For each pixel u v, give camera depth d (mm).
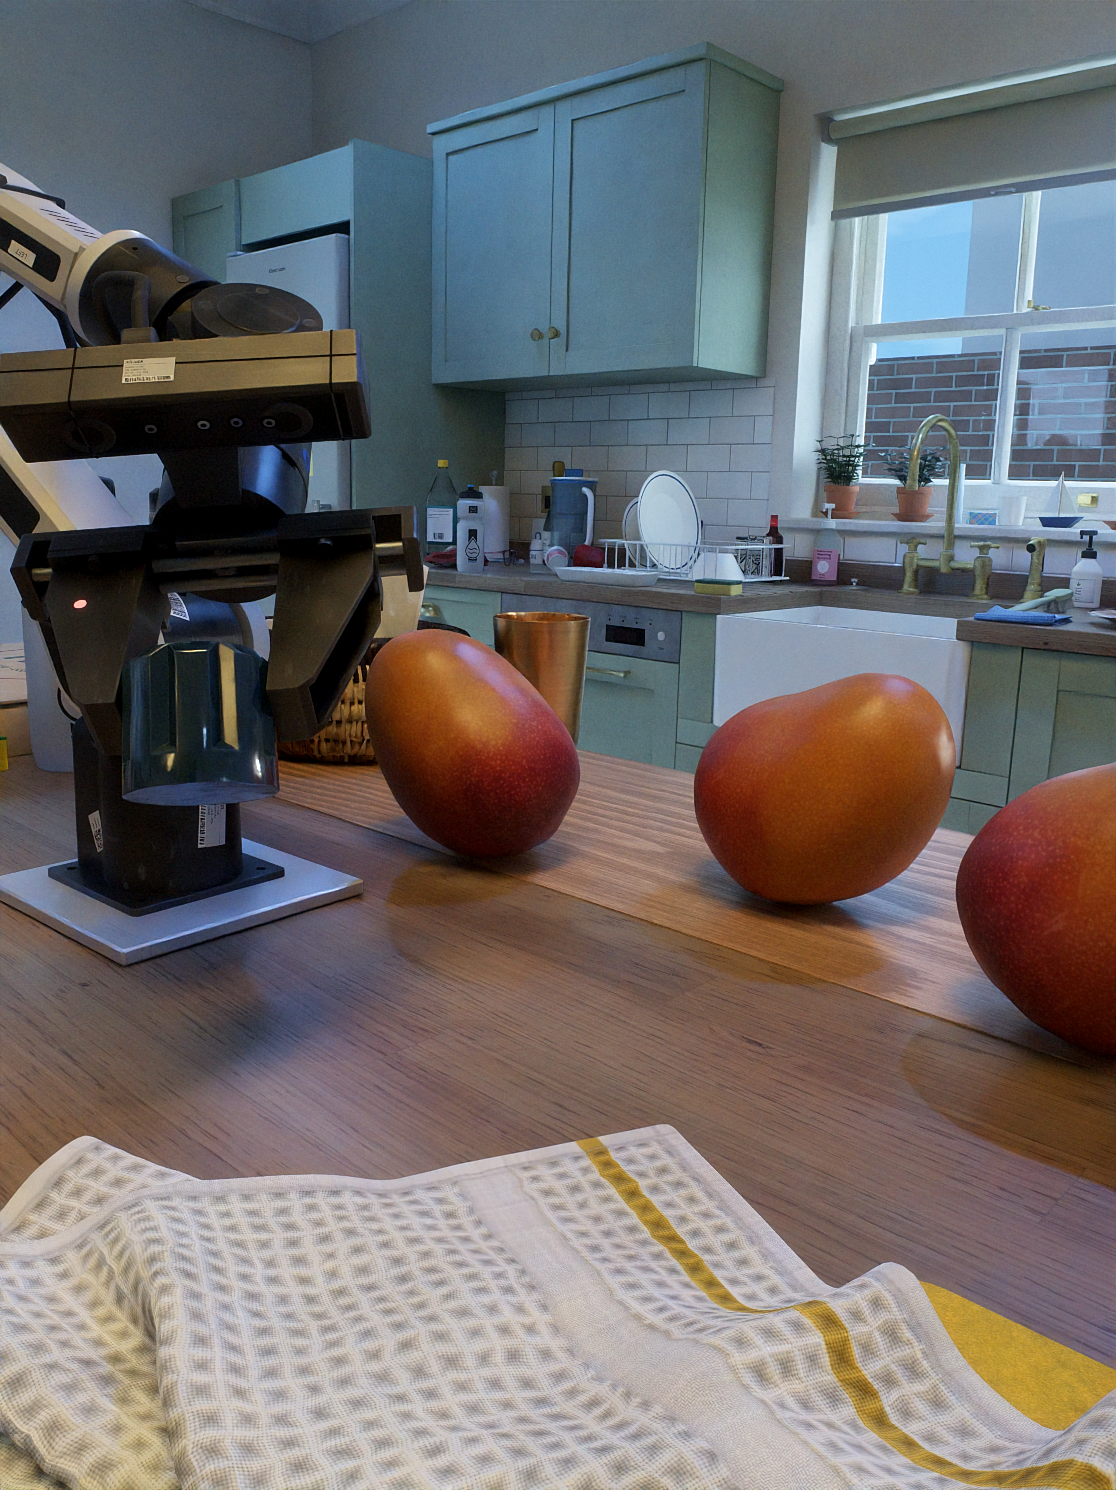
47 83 3611
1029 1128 402
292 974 517
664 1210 347
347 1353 265
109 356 394
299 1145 382
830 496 3083
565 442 3660
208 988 500
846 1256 331
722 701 2630
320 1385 253
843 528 3023
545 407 3697
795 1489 215
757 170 2975
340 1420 241
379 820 760
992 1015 489
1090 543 2555
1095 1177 372
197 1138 384
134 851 575
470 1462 225
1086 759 2126
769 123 2981
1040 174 2648
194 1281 277
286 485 452
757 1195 360
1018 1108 415
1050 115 2616
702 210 2843
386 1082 424
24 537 435
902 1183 368
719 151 2852
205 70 3980
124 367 391
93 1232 313
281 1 4083
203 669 367
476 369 3434
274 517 440
